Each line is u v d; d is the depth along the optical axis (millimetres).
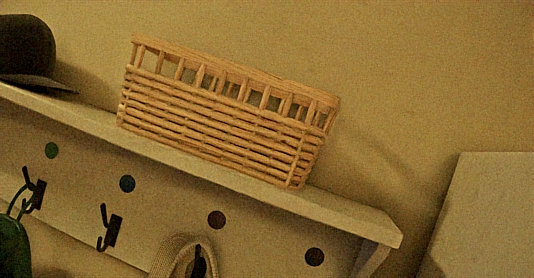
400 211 699
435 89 698
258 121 558
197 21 765
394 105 708
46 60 692
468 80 690
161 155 554
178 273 672
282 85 550
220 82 565
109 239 746
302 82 732
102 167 762
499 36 683
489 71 684
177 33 770
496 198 455
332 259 694
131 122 592
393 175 703
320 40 731
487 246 432
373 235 510
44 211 778
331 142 721
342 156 718
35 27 668
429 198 693
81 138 771
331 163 720
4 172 797
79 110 624
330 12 730
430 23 703
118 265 771
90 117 588
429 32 703
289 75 736
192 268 729
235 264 718
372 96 714
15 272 677
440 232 628
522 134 671
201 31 763
